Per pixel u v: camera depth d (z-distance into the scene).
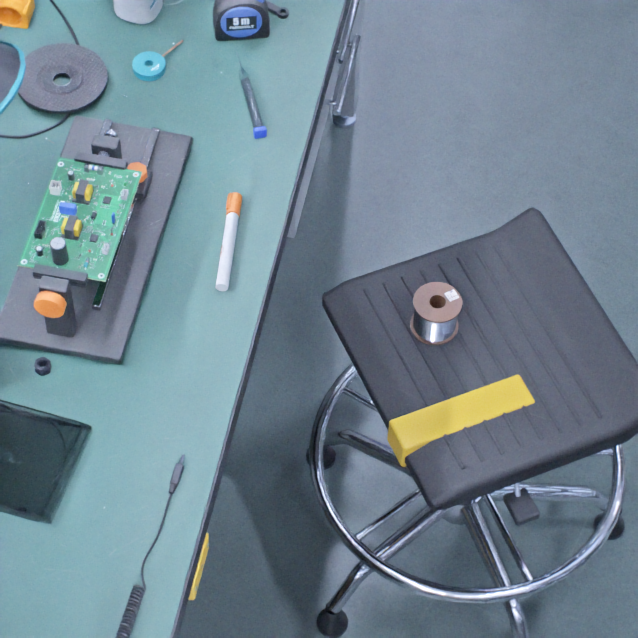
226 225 2.069
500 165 3.136
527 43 3.308
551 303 2.322
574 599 2.654
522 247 2.370
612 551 2.702
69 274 1.914
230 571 2.664
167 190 2.091
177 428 1.924
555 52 3.296
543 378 2.260
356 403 2.842
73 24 2.265
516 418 2.224
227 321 2.007
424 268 2.356
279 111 2.191
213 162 2.141
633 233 3.056
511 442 2.204
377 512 2.729
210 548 2.686
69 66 2.211
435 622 2.626
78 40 2.249
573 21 3.343
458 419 2.218
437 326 2.252
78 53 2.218
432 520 2.569
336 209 3.069
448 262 2.362
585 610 2.644
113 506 1.867
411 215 3.066
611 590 2.664
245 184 2.122
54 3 2.229
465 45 3.301
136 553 1.836
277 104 2.197
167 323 2.003
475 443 2.200
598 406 2.238
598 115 3.210
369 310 2.314
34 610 1.796
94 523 1.855
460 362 2.271
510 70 3.268
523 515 2.250
